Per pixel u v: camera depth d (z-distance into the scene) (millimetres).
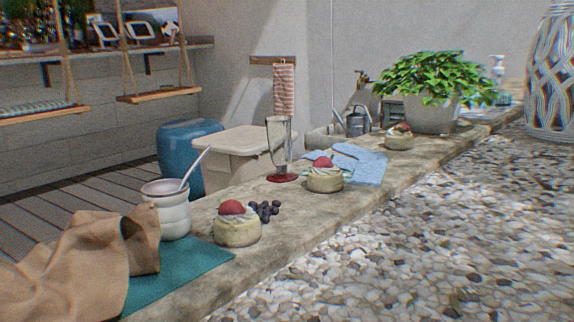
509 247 748
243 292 655
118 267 592
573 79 1232
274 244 732
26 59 2894
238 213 719
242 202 914
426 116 1363
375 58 3059
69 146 3497
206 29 4061
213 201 926
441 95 1282
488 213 873
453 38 2698
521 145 1329
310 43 3371
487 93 1296
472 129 1419
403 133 1217
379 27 2985
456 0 2634
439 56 1336
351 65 3192
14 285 573
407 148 1224
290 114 3564
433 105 1342
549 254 714
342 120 3143
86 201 3035
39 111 2711
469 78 1293
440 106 1340
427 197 965
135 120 3893
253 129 2441
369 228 834
